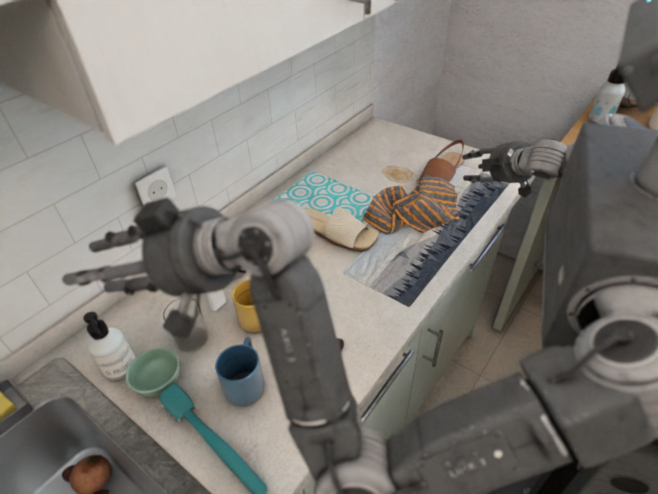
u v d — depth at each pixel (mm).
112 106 558
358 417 541
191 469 822
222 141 1179
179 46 597
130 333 1040
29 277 916
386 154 1541
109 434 871
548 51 1791
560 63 1790
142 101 586
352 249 1209
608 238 517
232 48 666
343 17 839
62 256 954
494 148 1170
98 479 950
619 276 521
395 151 1553
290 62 1265
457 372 1960
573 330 596
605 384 465
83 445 1038
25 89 651
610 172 606
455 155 1500
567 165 739
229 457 805
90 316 856
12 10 539
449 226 1267
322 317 504
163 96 607
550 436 476
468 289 1567
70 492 985
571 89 1817
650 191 567
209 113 1110
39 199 871
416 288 1108
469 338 2081
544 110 1921
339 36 1392
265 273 463
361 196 1375
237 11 648
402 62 1777
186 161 1111
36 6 500
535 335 2084
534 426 481
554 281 644
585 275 535
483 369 1967
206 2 604
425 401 1869
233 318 1061
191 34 604
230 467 798
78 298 1024
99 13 506
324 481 517
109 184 973
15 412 880
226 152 1206
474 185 1399
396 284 1120
